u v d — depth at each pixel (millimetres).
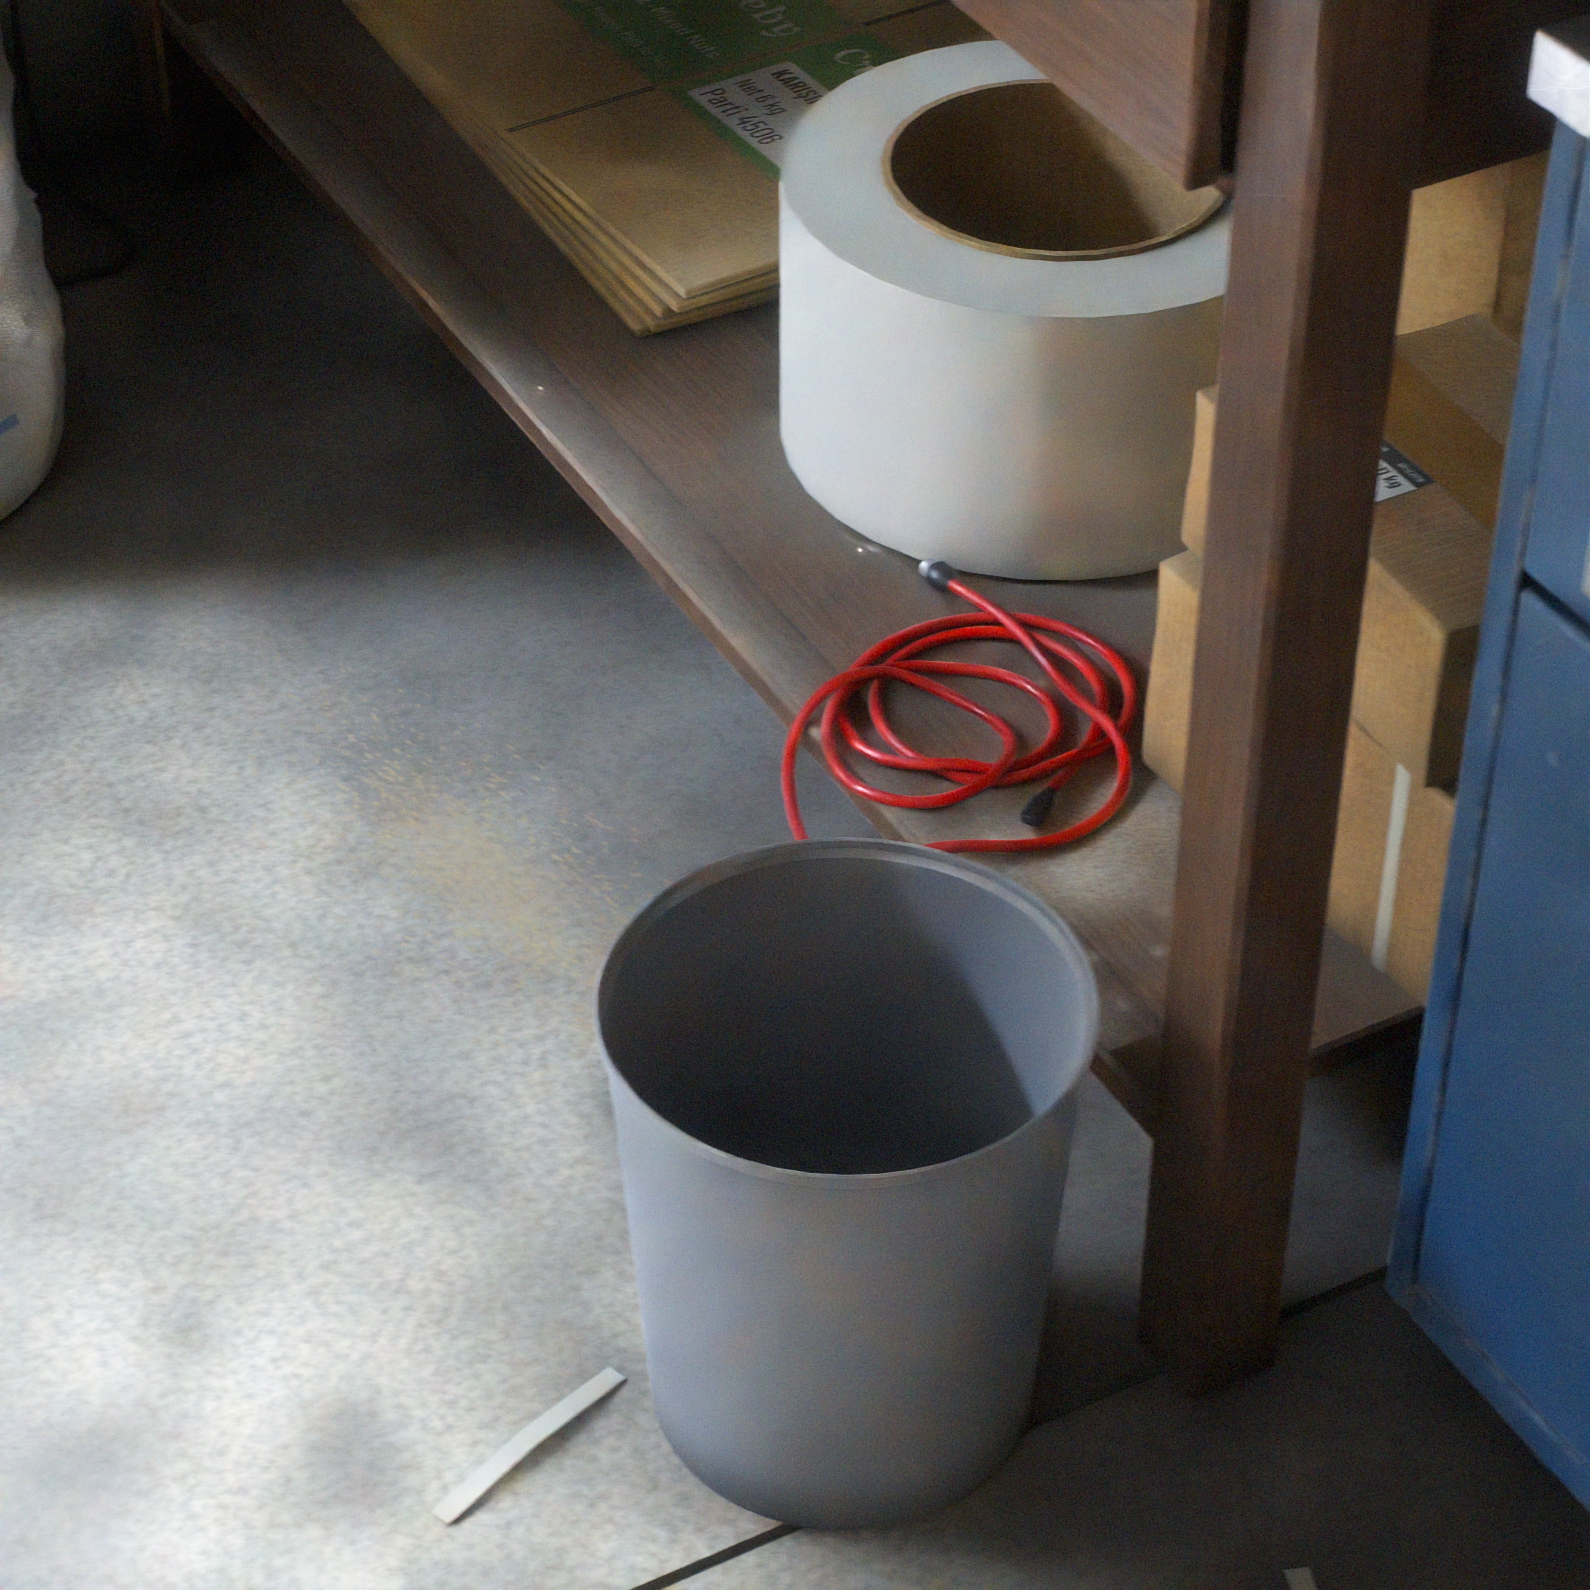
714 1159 1709
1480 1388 1802
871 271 2152
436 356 2722
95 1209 2056
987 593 2225
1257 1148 1845
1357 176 1501
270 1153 2089
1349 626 1655
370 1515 1890
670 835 2303
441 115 2670
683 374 2409
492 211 2567
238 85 2705
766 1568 1864
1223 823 1718
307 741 2375
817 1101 1970
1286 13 1469
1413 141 1505
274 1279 2015
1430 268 2097
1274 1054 1808
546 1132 2102
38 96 2912
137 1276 2017
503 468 2611
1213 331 2146
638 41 2671
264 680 2424
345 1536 1880
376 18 2700
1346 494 1605
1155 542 2224
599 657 2442
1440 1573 1861
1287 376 1551
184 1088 2130
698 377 2406
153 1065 2144
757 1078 1950
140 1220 2049
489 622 2472
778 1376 1804
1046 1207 1796
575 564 2522
